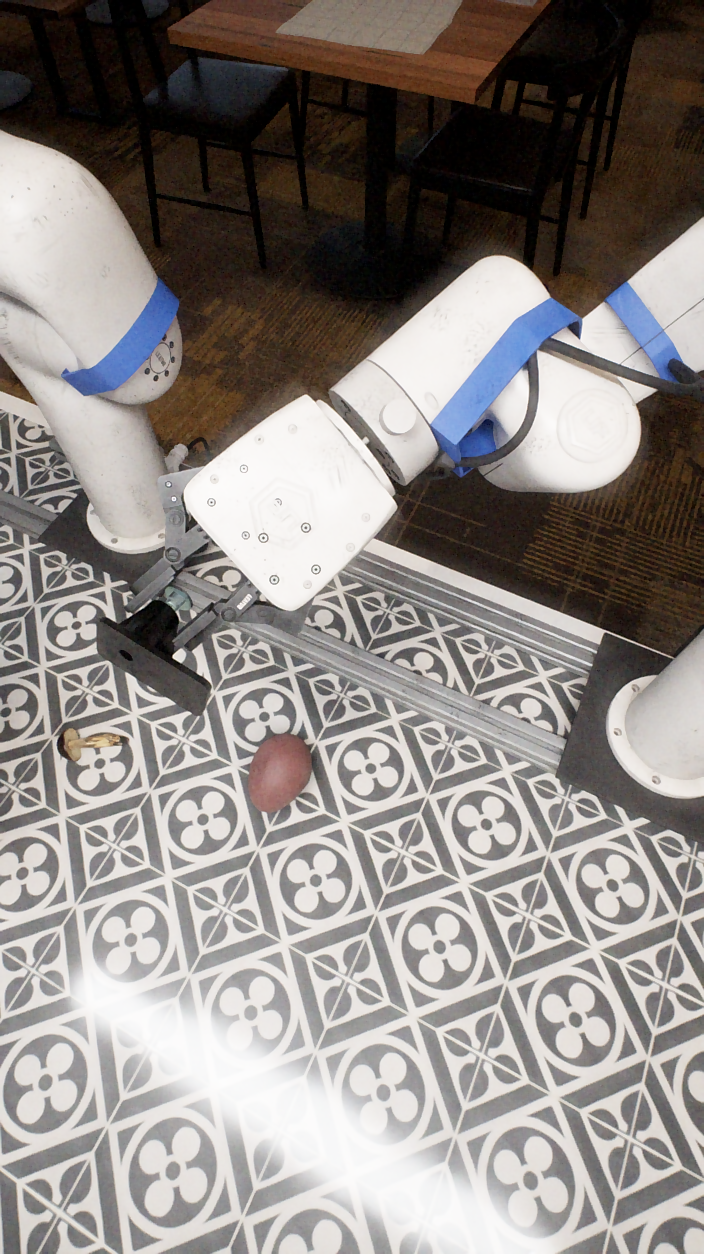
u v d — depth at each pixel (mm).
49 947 569
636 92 3086
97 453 622
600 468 364
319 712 682
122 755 659
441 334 359
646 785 601
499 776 648
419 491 1803
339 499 376
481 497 1792
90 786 642
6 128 2901
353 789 641
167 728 673
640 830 621
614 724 627
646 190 2623
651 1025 540
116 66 3236
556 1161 494
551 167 1808
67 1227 474
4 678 702
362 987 554
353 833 620
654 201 2580
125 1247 469
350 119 2936
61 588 761
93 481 659
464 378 362
